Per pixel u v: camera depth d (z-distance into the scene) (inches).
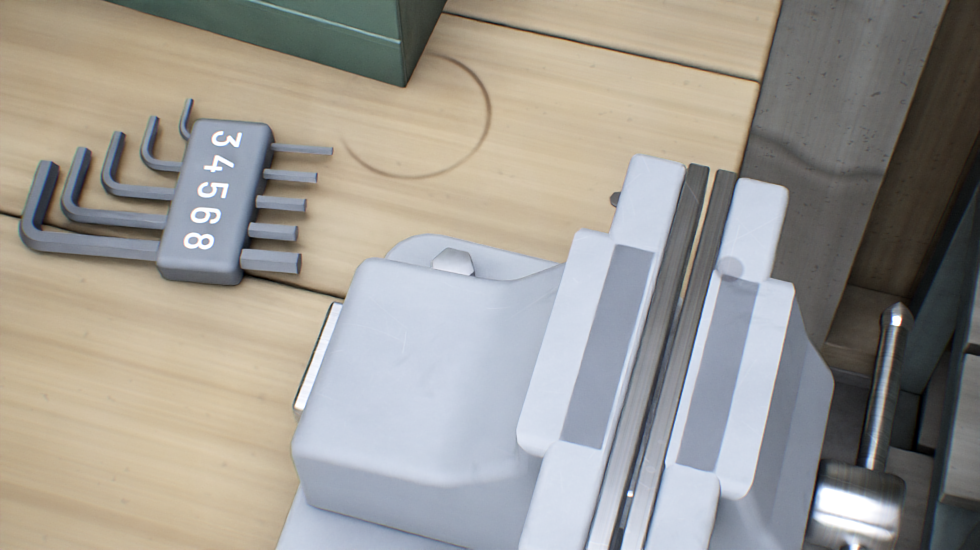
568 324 19.47
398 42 26.06
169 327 25.06
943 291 51.03
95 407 24.40
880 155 48.16
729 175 20.50
